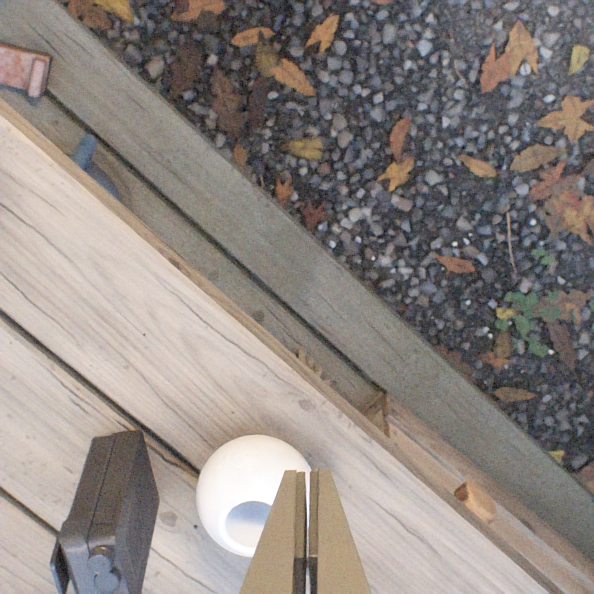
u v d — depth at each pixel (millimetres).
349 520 808
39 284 738
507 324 1655
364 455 786
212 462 750
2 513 810
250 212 1318
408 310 1653
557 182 1567
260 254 1339
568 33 1492
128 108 1271
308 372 780
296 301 1363
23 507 818
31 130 714
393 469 791
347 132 1550
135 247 727
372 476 793
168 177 1303
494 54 1497
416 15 1485
